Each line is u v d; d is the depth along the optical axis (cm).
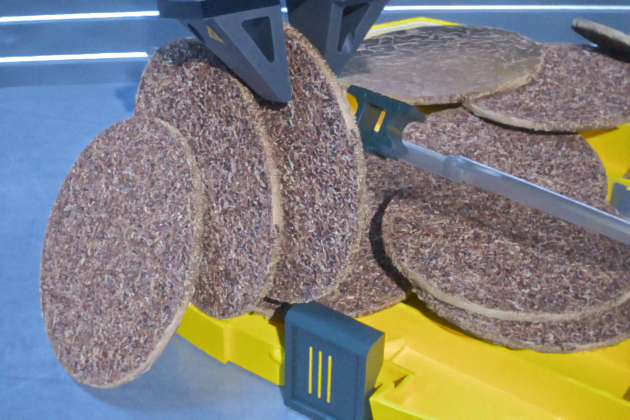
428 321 54.8
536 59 68.4
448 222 56.2
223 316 52.7
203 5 43.4
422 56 70.7
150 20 83.9
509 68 67.5
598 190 60.6
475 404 53.7
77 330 54.6
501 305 50.8
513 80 65.7
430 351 55.8
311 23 45.7
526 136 64.1
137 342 51.0
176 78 52.0
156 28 83.0
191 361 56.0
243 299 50.7
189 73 50.9
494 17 85.2
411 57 70.7
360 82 67.8
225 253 51.2
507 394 54.2
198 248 49.5
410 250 54.1
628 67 68.6
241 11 44.2
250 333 53.4
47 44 81.0
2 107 74.2
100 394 54.1
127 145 54.5
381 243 58.0
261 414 53.3
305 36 46.4
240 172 48.8
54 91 75.8
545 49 72.0
